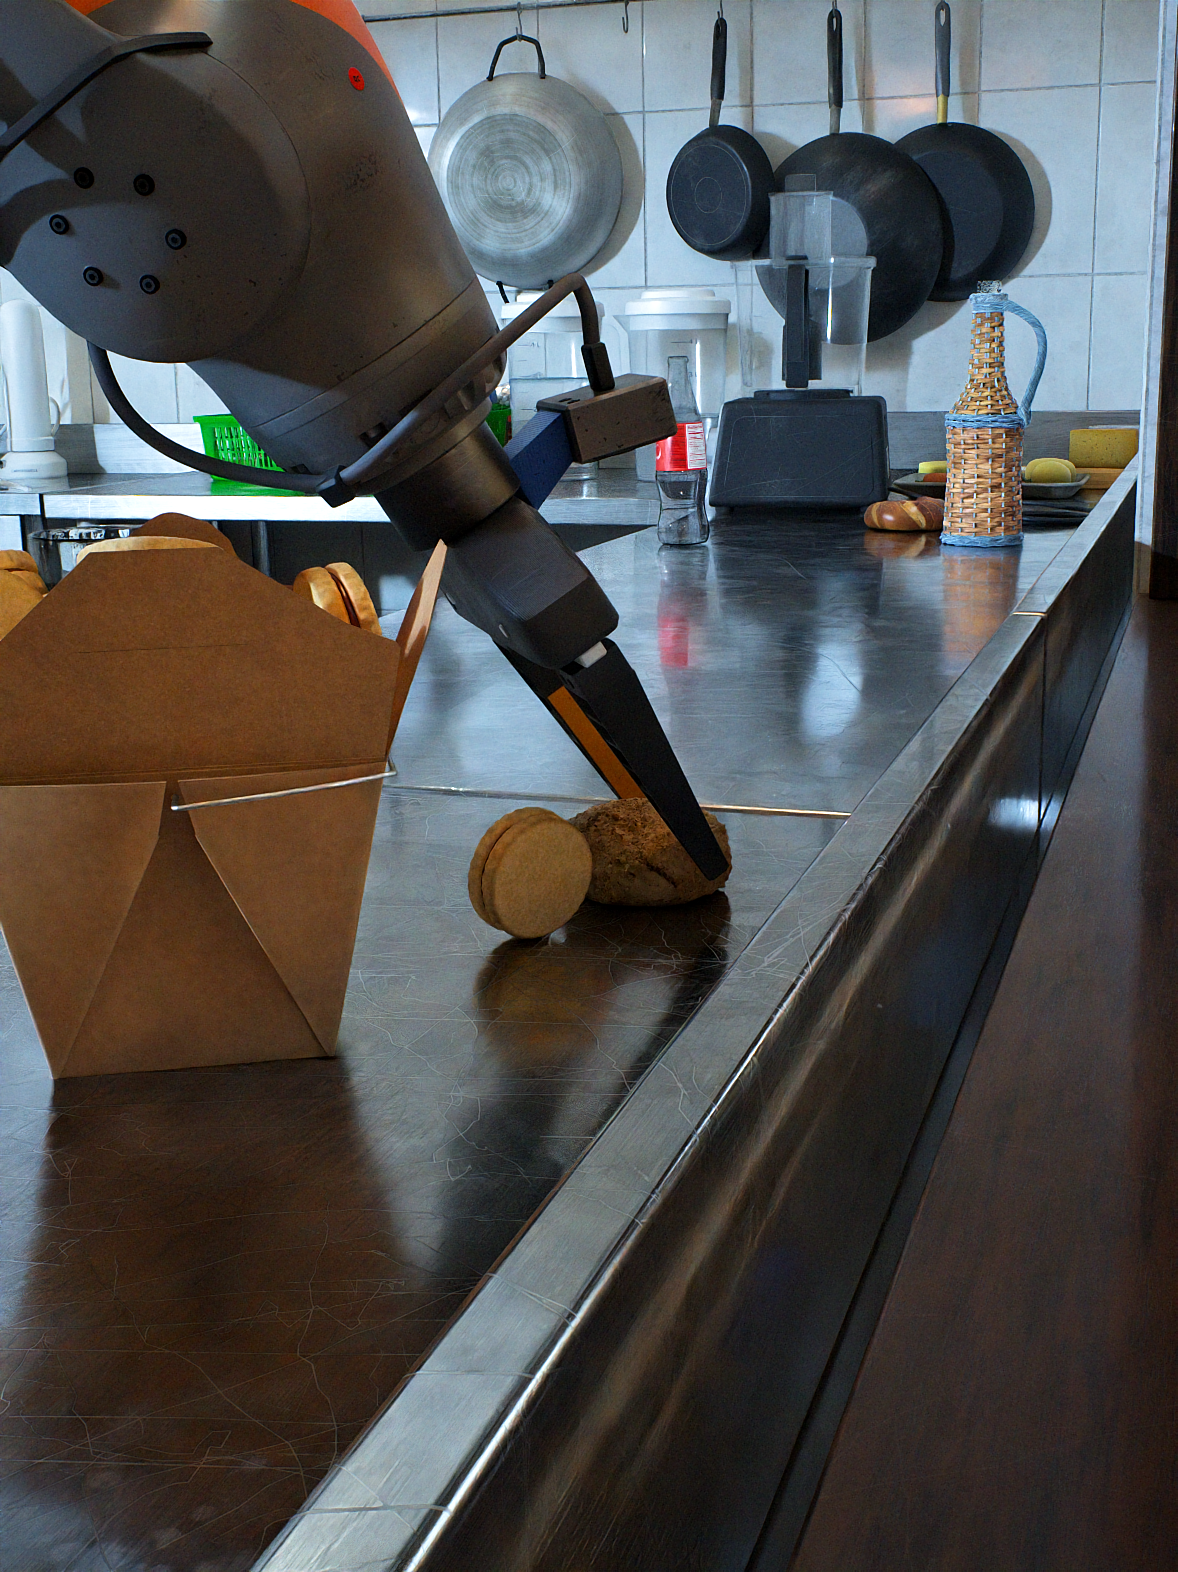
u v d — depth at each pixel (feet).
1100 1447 0.920
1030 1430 0.935
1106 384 10.628
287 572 12.527
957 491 6.766
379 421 2.157
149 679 1.818
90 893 1.873
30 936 1.885
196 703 1.839
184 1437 1.293
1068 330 10.627
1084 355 10.629
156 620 1.791
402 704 1.905
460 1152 1.743
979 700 2.131
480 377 2.204
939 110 10.383
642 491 9.617
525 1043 2.013
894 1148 1.620
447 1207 1.632
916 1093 1.732
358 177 2.042
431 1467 0.688
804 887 1.413
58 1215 1.631
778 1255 1.175
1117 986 1.572
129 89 1.863
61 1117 1.841
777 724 3.672
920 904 1.690
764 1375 1.154
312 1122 1.817
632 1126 0.986
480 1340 0.776
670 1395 0.940
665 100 11.052
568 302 10.195
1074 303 10.585
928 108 10.602
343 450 2.180
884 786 1.728
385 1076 1.929
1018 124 10.468
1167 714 2.698
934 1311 1.052
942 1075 1.921
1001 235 10.407
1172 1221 1.153
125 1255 1.556
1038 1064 1.407
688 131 11.050
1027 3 10.316
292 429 2.178
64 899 1.873
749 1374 1.113
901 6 10.526
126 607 1.779
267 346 2.108
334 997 1.965
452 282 2.174
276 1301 1.475
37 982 1.902
